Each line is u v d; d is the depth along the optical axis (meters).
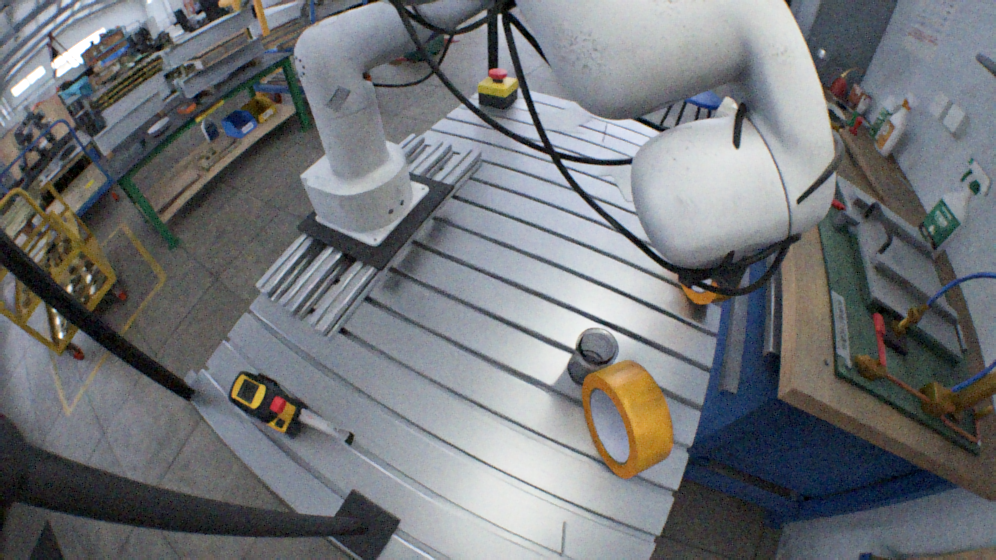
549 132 0.694
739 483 0.796
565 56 0.140
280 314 0.466
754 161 0.132
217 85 1.612
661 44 0.115
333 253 0.484
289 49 1.872
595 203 0.201
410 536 0.315
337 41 0.295
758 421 0.489
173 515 0.090
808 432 0.505
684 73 0.124
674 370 0.408
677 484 0.330
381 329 0.451
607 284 0.483
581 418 0.383
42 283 0.170
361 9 0.309
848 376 0.324
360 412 0.391
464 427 0.382
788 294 0.436
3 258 0.127
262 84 2.349
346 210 0.454
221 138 1.982
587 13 0.118
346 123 0.370
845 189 0.512
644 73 0.127
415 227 0.497
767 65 0.102
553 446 0.378
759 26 0.093
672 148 0.152
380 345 0.439
